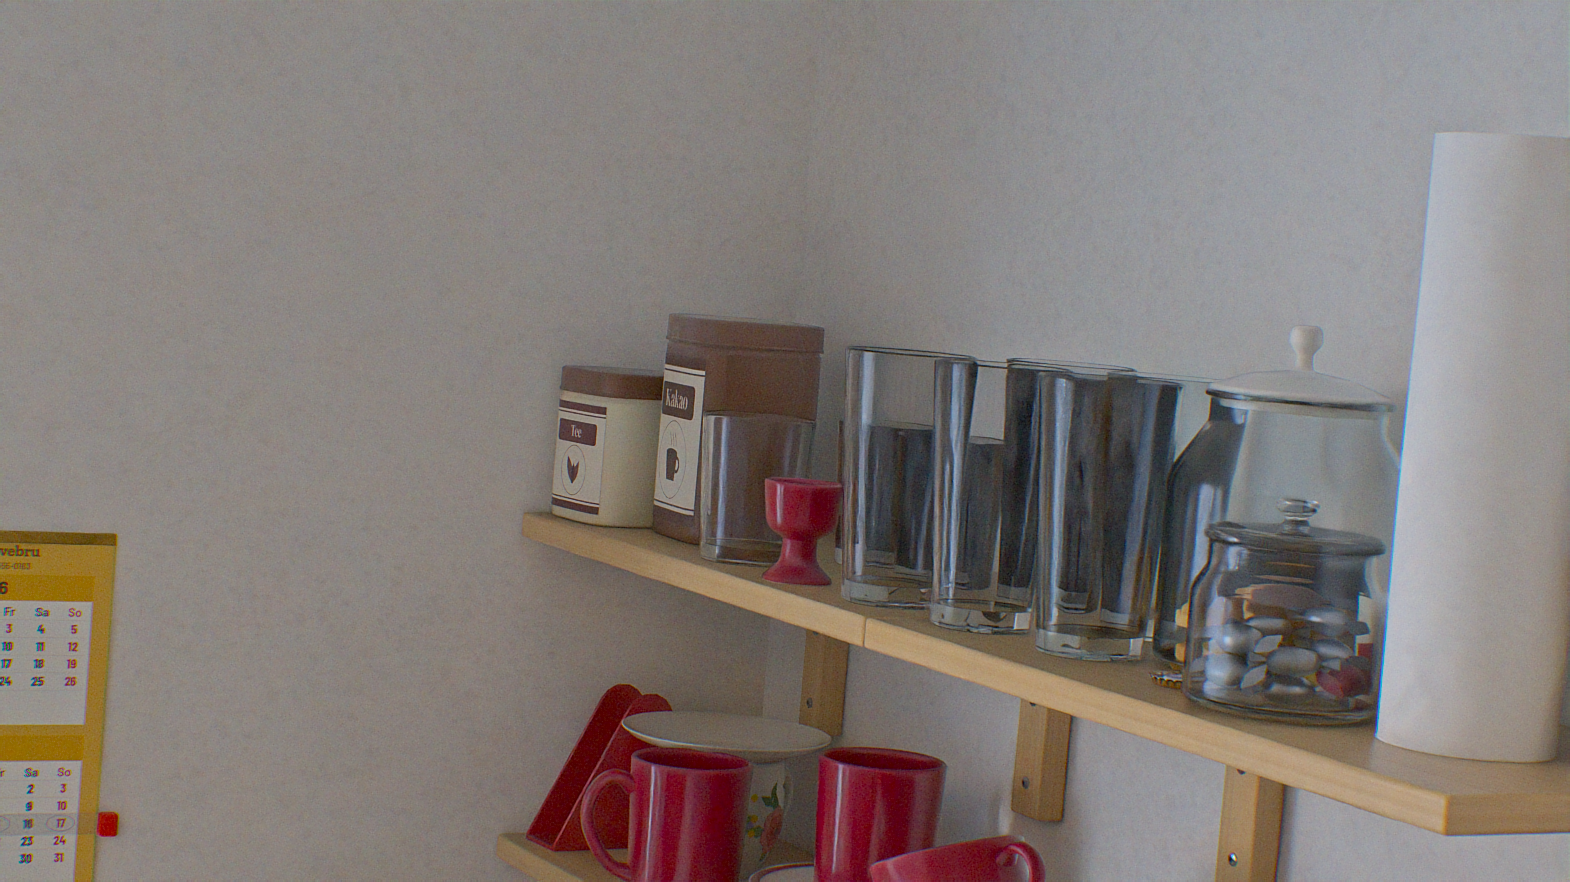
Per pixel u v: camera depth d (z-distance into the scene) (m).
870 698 2.112
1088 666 1.561
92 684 2.008
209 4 2.004
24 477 1.978
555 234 2.137
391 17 2.064
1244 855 1.688
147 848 2.042
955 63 2.046
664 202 2.175
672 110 2.171
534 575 2.156
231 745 2.063
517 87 2.113
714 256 2.198
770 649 2.248
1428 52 1.609
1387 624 1.392
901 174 2.104
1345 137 1.669
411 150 2.080
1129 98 1.858
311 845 2.097
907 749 2.064
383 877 2.125
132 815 2.035
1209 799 1.754
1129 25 1.862
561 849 2.106
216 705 2.055
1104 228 1.877
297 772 2.087
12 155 1.953
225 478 2.042
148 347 2.008
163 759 2.041
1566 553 1.359
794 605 1.767
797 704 2.207
